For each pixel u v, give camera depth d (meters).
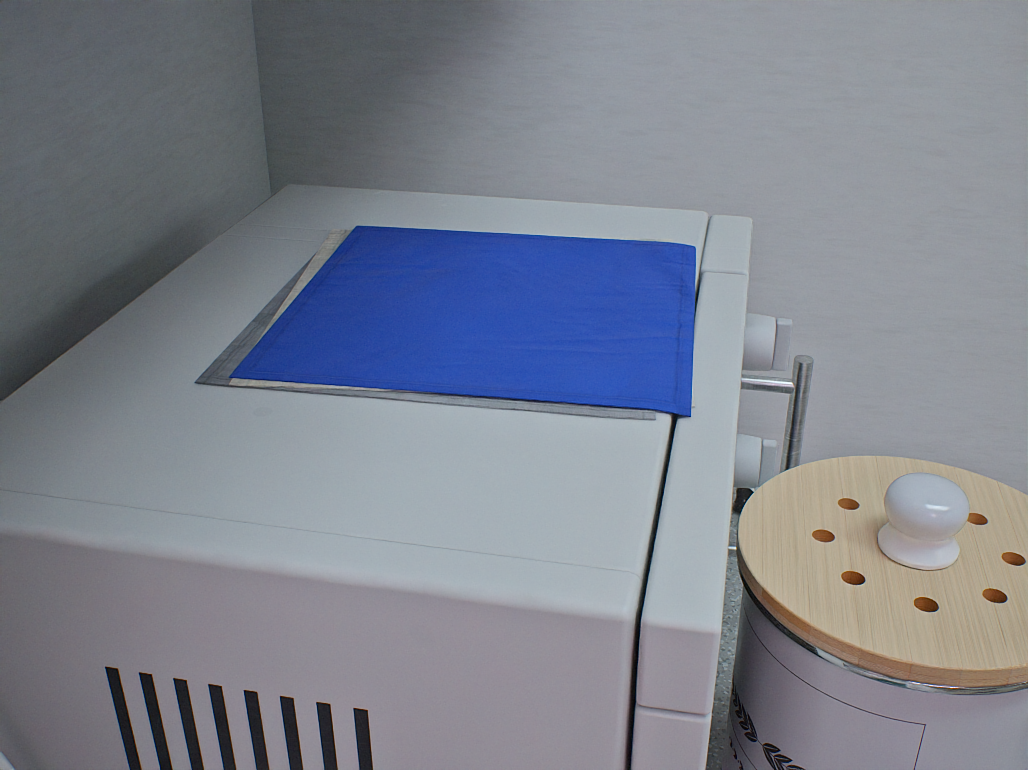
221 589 0.431
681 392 0.540
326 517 0.448
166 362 0.573
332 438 0.504
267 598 0.428
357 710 0.446
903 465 0.588
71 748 0.498
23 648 0.473
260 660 0.445
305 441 0.502
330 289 0.652
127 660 0.462
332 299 0.639
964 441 0.962
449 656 0.422
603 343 0.586
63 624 0.460
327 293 0.646
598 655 0.406
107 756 0.495
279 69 0.937
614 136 0.904
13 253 0.646
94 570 0.442
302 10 0.910
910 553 0.506
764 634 0.514
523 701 0.425
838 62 0.841
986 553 0.517
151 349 0.587
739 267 0.697
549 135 0.915
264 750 0.469
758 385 0.688
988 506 0.553
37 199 0.663
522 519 0.447
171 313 0.629
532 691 0.422
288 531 0.439
